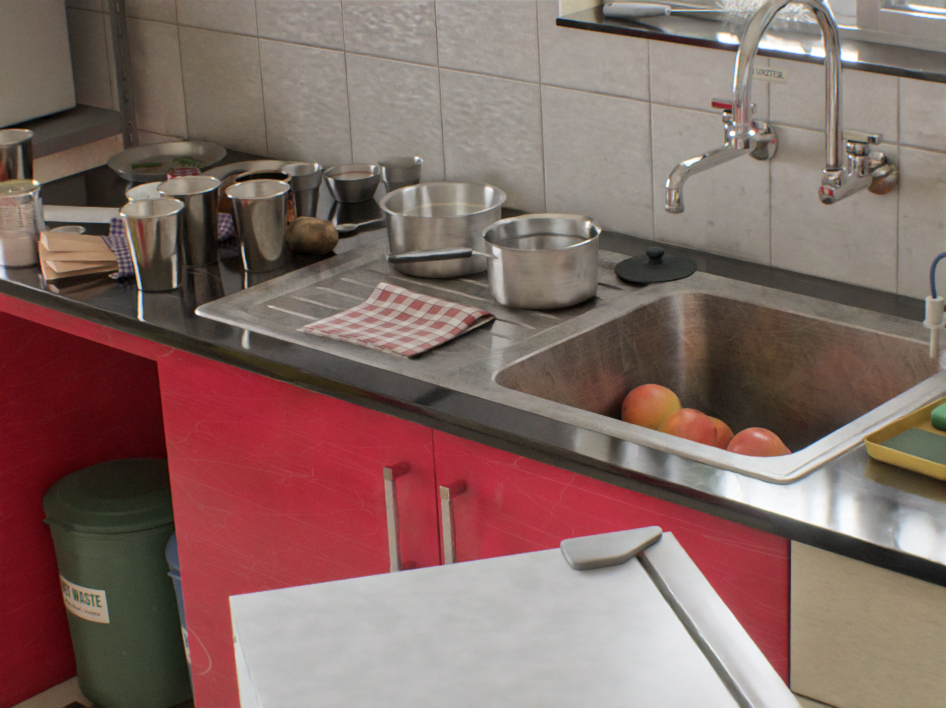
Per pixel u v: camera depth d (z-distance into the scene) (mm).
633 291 2954
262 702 1980
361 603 2151
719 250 3059
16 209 3152
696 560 2404
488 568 2208
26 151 3427
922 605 2208
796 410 2866
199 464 2978
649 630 2068
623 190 3147
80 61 3932
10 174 3425
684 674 1987
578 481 2493
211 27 3658
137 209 3070
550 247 3013
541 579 2179
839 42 2691
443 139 3364
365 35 3414
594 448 2463
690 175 2836
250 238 3079
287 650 2069
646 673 1992
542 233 3008
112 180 3581
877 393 2771
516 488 2566
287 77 3566
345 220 3306
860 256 2898
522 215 3282
